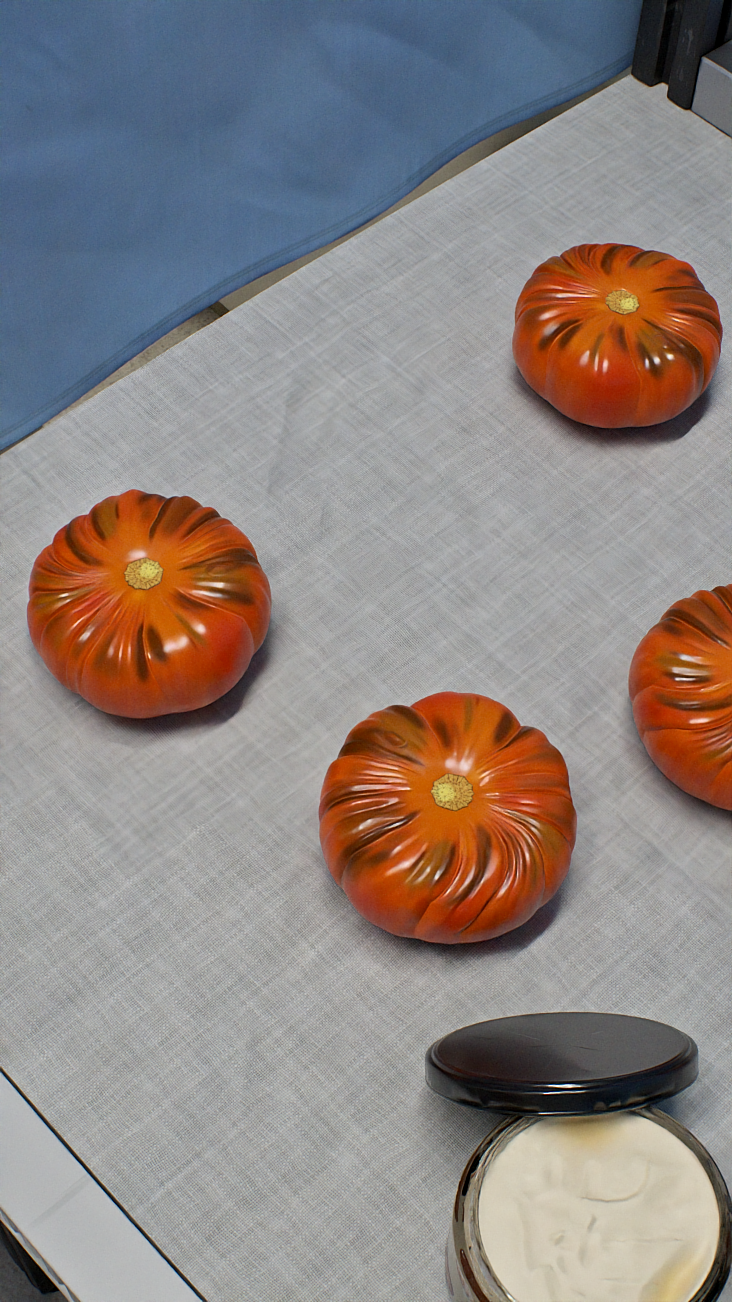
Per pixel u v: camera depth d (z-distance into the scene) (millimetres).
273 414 773
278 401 778
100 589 660
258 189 776
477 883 600
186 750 678
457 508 747
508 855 605
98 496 745
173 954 630
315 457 761
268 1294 563
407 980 628
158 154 716
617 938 639
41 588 664
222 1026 616
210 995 622
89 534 677
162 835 657
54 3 616
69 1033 612
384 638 709
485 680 700
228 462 758
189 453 760
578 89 901
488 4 808
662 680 649
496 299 818
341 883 622
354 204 827
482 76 844
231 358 791
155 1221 575
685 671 647
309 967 629
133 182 715
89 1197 582
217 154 743
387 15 752
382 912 605
